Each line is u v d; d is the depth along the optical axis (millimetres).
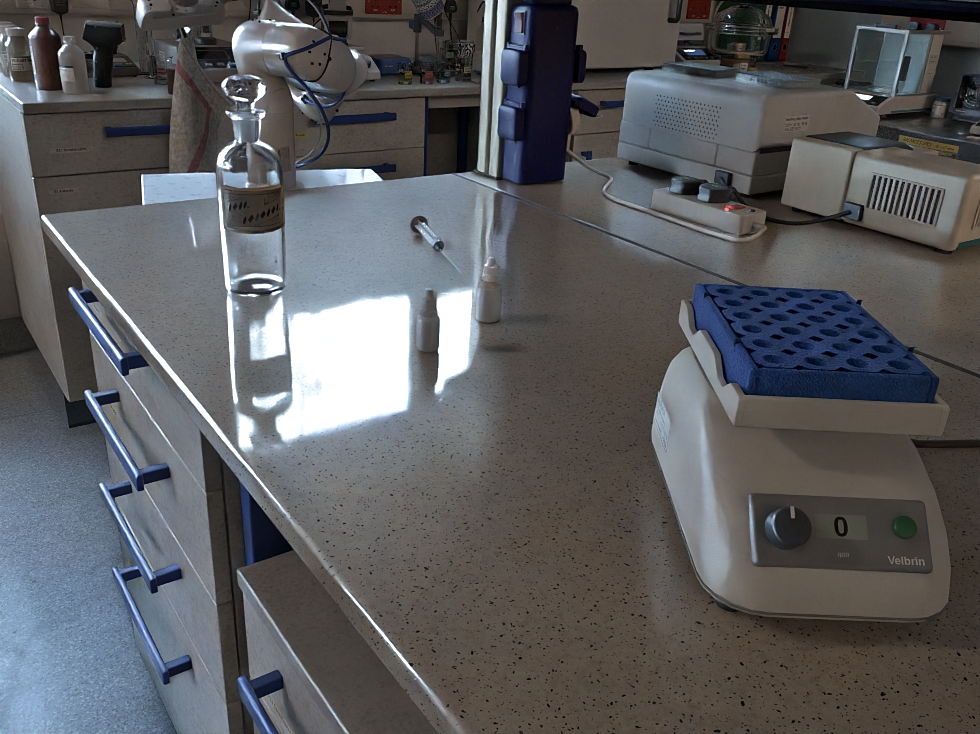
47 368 2794
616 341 903
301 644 834
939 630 523
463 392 779
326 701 772
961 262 1226
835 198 1367
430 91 2600
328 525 588
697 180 1382
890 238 1323
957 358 908
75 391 2354
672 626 514
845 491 521
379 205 1346
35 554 1950
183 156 2184
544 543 582
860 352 536
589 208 1395
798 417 511
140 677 1640
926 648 508
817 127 1530
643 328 940
